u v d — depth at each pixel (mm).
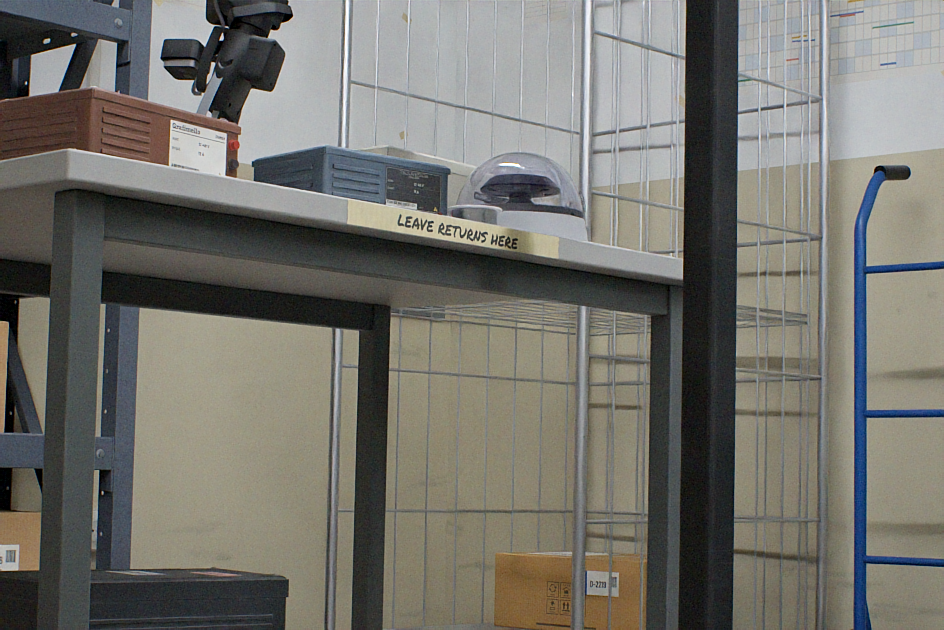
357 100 4401
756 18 4063
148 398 3882
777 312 3692
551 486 4358
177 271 1990
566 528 4316
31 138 1549
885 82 3830
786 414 3930
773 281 3980
